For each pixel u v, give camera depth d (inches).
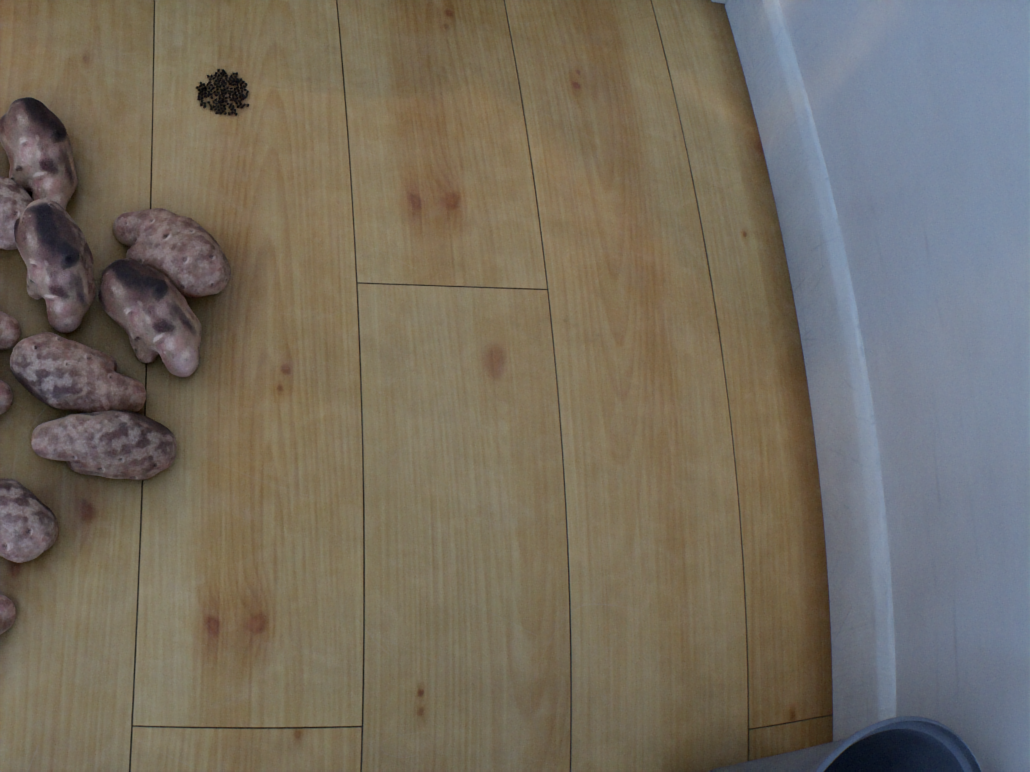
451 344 40.56
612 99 44.84
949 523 29.24
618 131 44.19
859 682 32.46
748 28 44.82
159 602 37.05
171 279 40.10
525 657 35.72
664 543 37.10
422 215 42.73
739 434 38.64
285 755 34.75
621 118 44.45
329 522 38.02
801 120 40.57
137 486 38.72
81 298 39.71
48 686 35.95
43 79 45.47
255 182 43.42
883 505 33.41
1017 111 26.69
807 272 39.88
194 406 39.86
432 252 42.09
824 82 39.15
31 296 40.85
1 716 35.54
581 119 44.44
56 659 36.32
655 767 33.68
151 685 35.89
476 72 45.40
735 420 38.88
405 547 37.55
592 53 45.81
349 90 45.07
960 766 23.64
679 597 36.22
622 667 35.32
